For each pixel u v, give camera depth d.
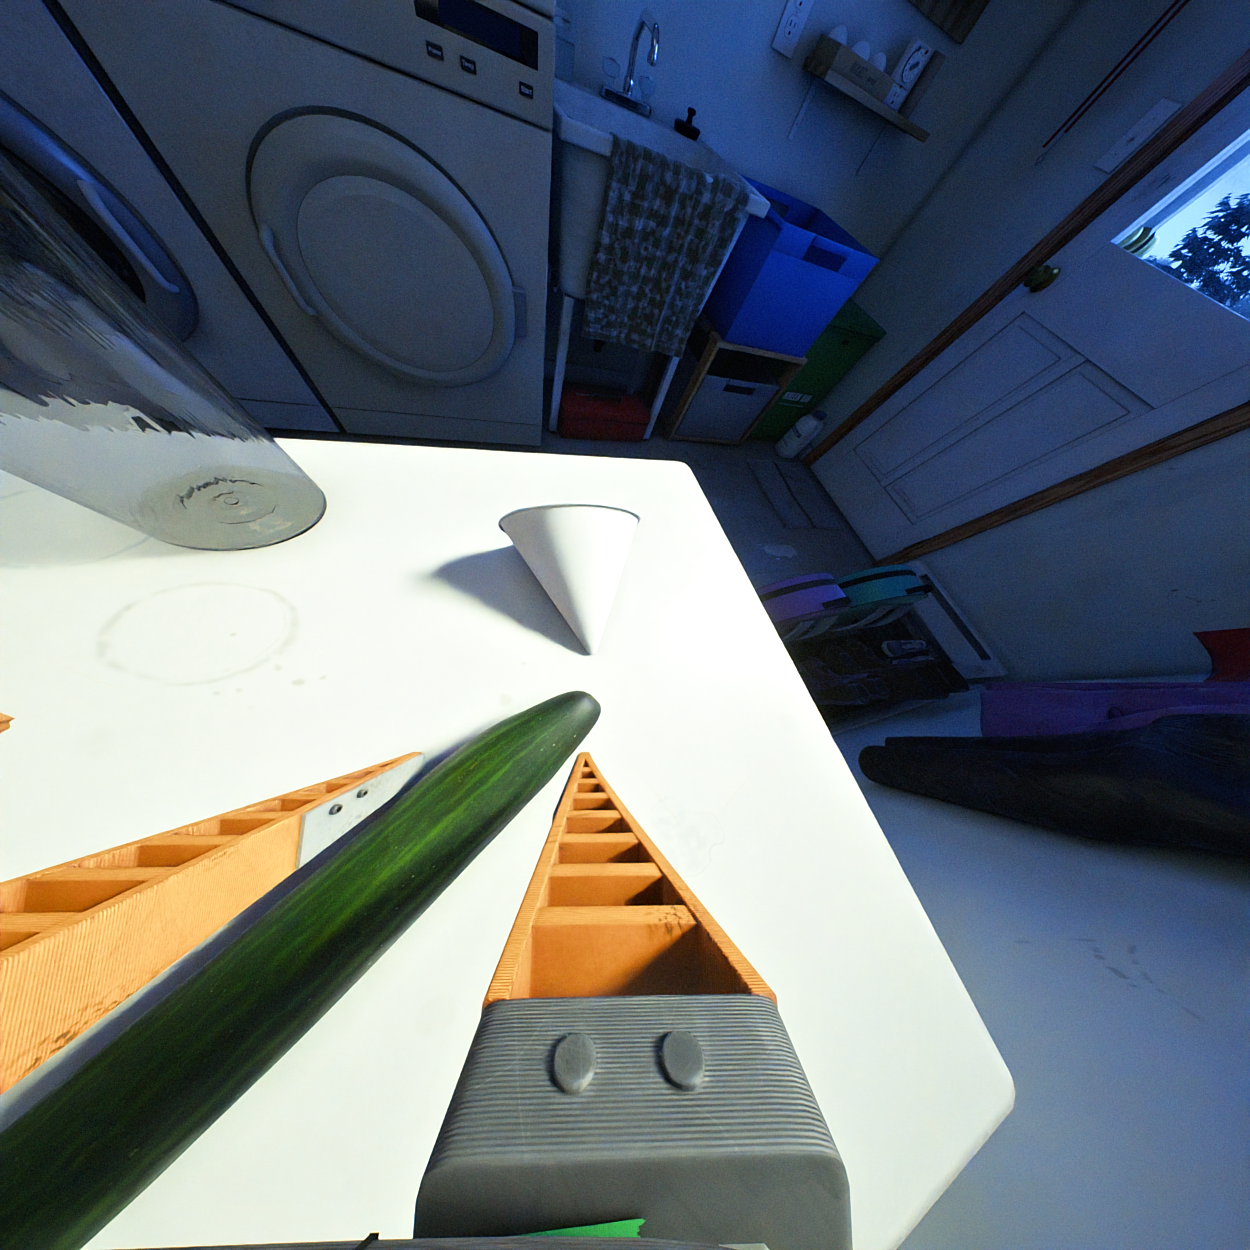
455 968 0.112
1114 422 0.973
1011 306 1.102
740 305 1.114
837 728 1.092
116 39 0.474
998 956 0.271
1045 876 0.341
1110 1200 0.152
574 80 0.855
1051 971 0.252
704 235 0.860
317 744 0.129
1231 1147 0.160
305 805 0.085
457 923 0.117
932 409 1.343
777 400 1.635
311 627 0.146
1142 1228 0.144
